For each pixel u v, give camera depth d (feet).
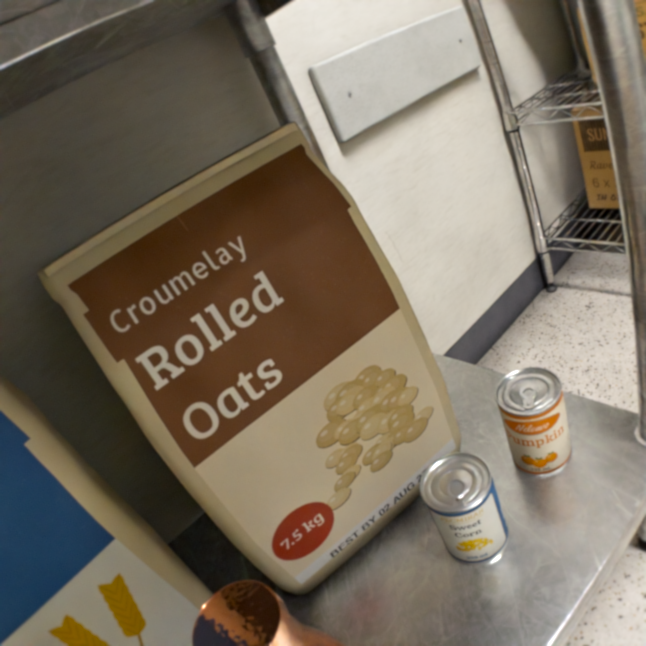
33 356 1.991
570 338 3.637
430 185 3.235
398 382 1.768
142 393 1.350
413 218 3.193
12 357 1.936
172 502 2.514
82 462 1.507
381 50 2.715
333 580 1.847
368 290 1.636
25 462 1.143
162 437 1.384
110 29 1.063
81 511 1.232
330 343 1.594
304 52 2.505
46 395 2.050
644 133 1.122
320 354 1.582
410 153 3.081
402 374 1.770
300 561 1.735
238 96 2.341
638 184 1.202
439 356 2.752
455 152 3.329
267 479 1.567
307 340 1.554
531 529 1.680
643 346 1.499
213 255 1.438
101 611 1.275
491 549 1.616
